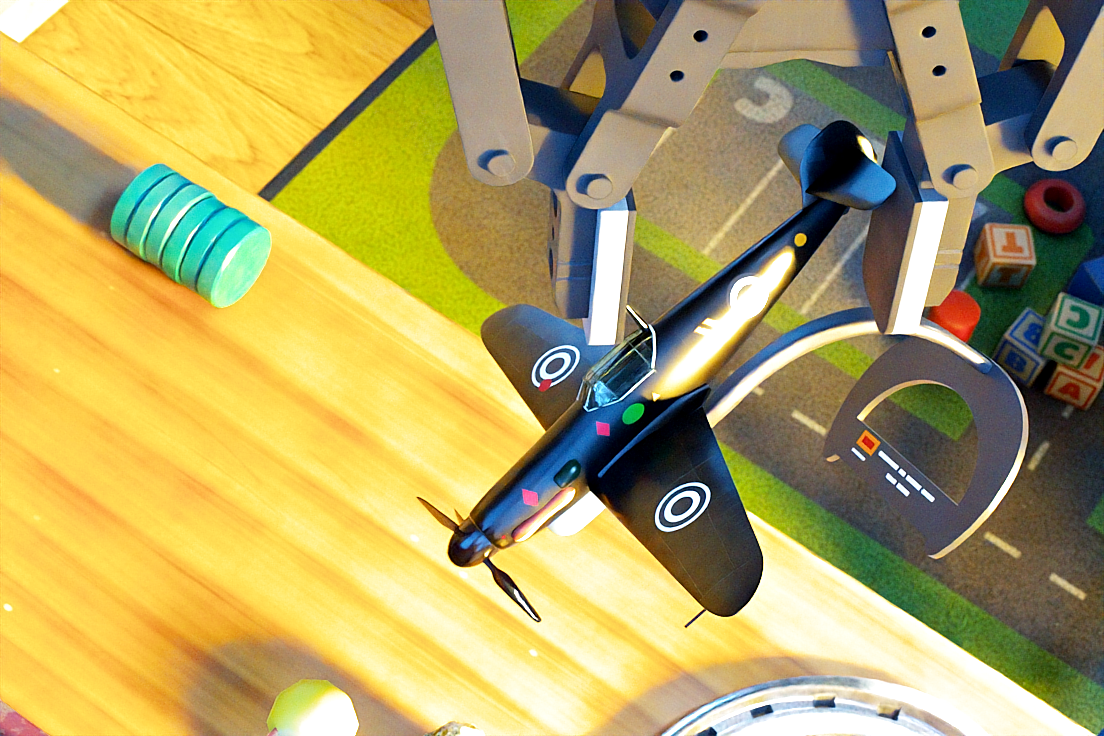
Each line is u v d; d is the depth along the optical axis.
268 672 0.649
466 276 1.669
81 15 1.801
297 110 1.757
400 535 0.678
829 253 1.704
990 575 1.550
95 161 0.753
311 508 0.682
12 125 0.760
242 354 0.712
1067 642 1.523
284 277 0.731
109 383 0.703
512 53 0.348
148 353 0.710
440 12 0.341
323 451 0.694
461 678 0.652
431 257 1.677
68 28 1.792
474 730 0.615
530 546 0.679
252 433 0.696
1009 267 1.670
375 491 0.687
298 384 0.707
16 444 0.688
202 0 1.818
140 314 0.719
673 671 0.658
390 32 1.811
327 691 0.304
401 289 0.732
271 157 1.728
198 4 1.815
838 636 0.668
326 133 1.742
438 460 0.694
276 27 1.806
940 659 0.665
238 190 0.750
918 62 0.348
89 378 0.703
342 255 0.737
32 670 0.644
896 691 0.650
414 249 1.680
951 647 0.668
